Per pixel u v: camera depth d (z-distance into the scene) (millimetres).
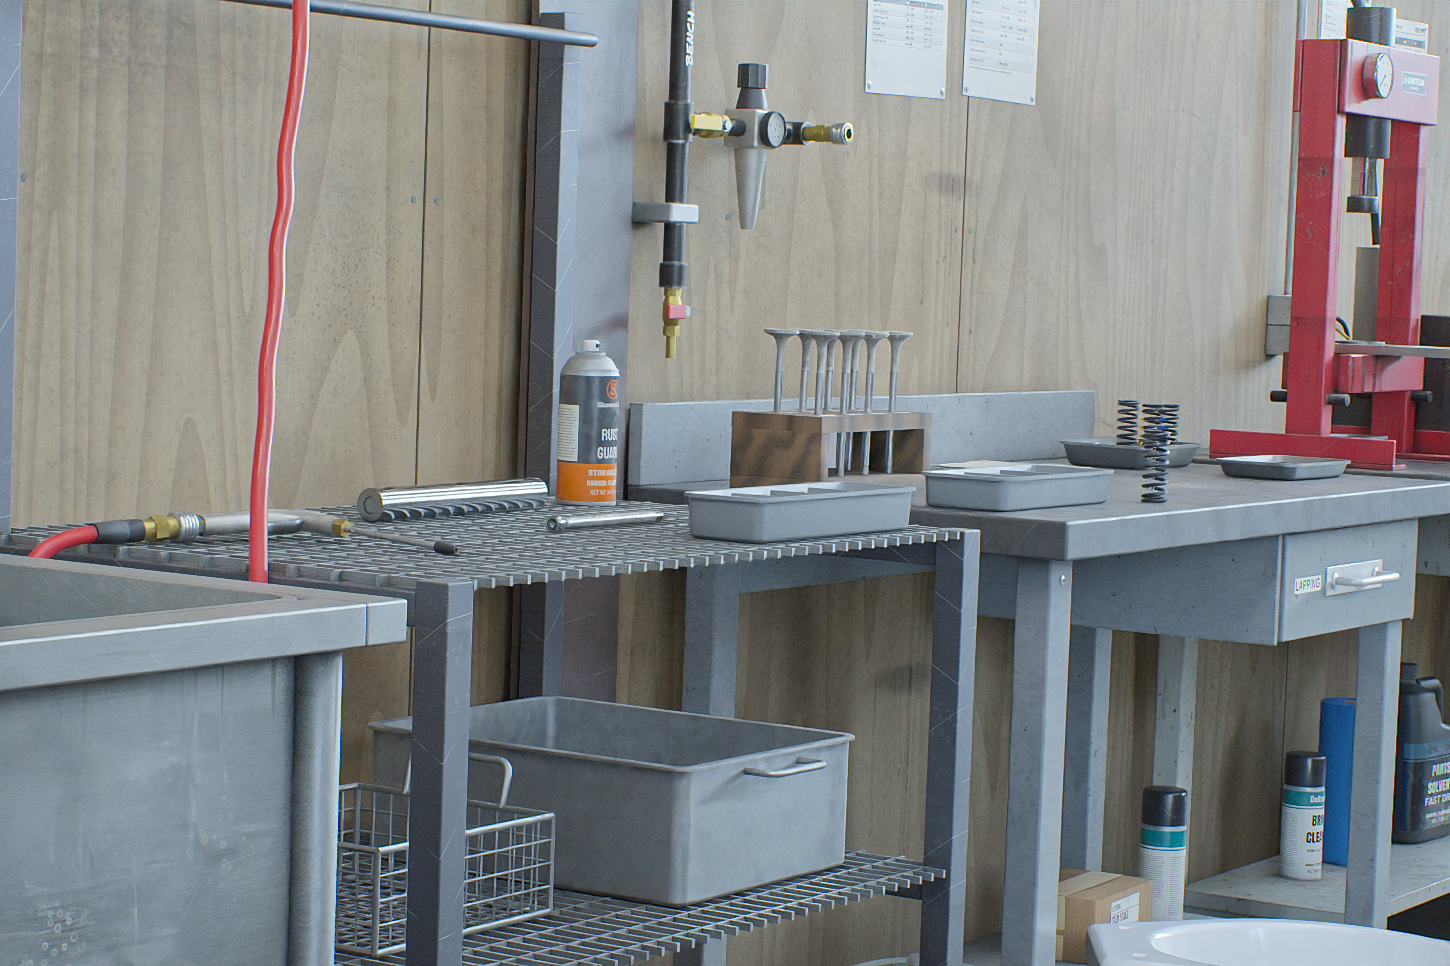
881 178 4427
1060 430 4830
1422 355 4919
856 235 4383
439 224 3634
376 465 3571
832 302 4343
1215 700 5451
